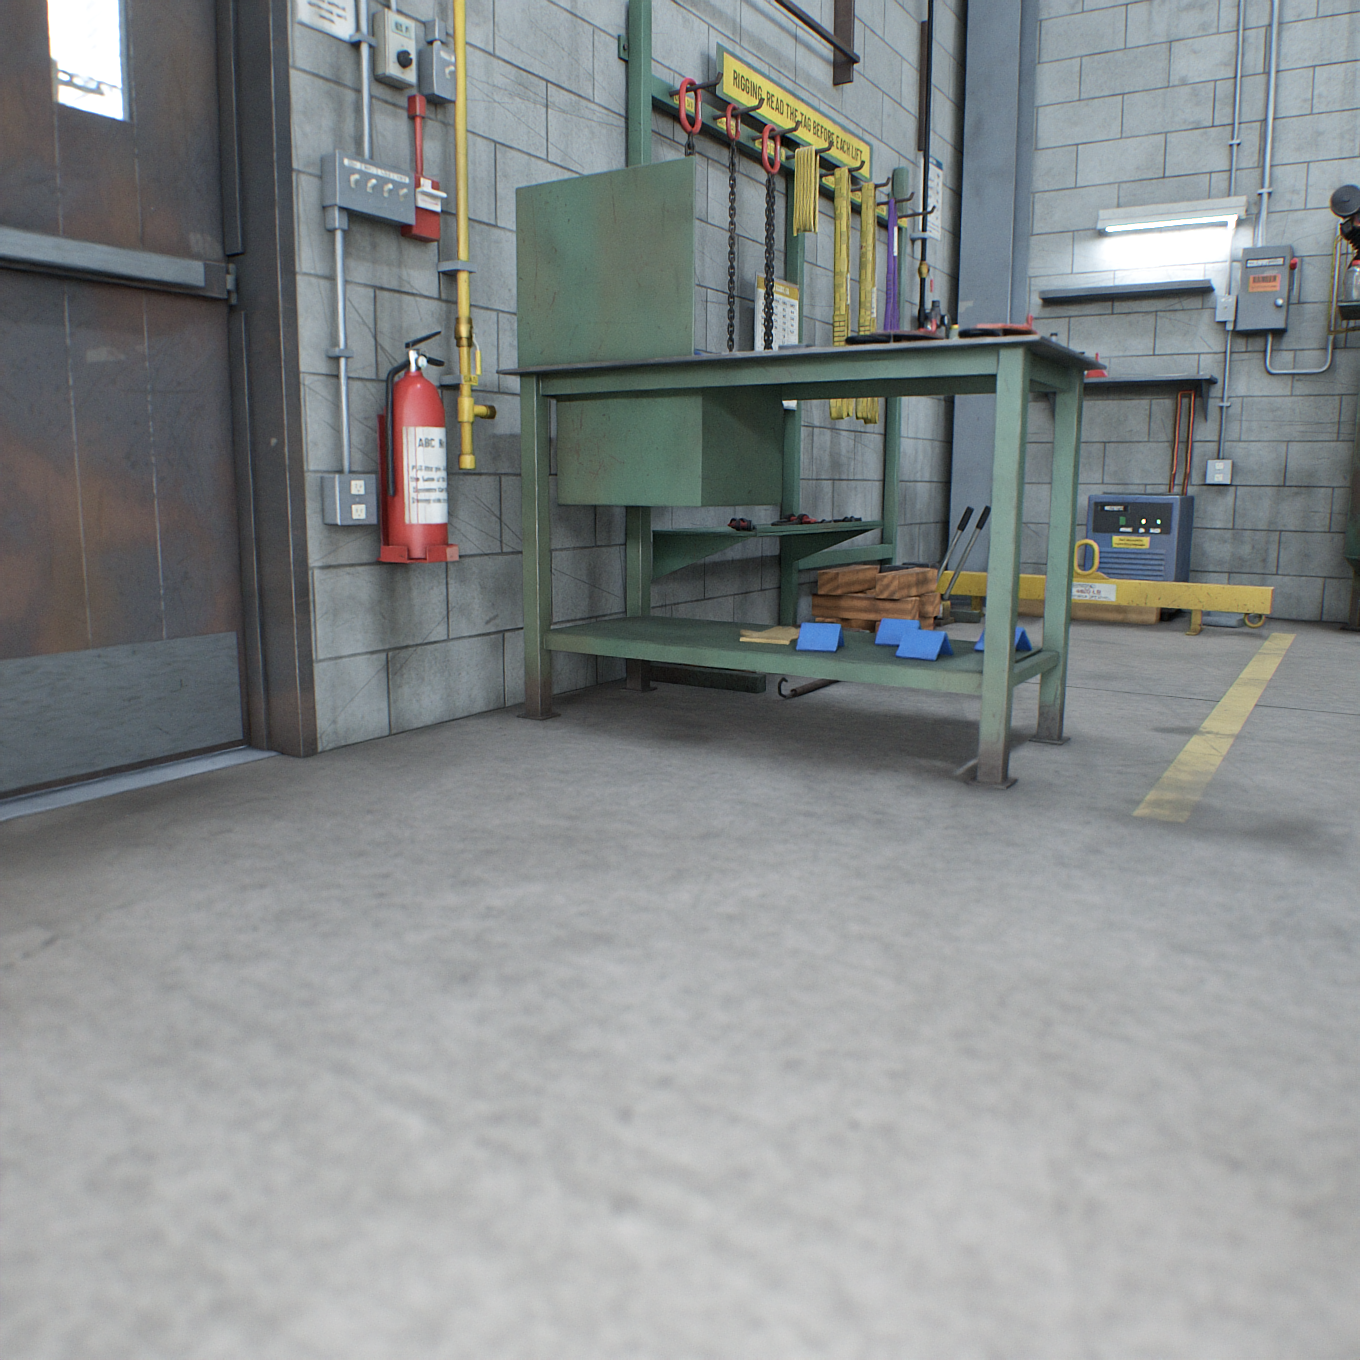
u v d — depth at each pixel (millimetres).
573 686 3194
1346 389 4819
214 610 2352
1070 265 5367
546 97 2848
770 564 4144
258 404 2309
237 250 2259
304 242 2269
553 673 3110
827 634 2493
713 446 2579
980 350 2115
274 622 2379
